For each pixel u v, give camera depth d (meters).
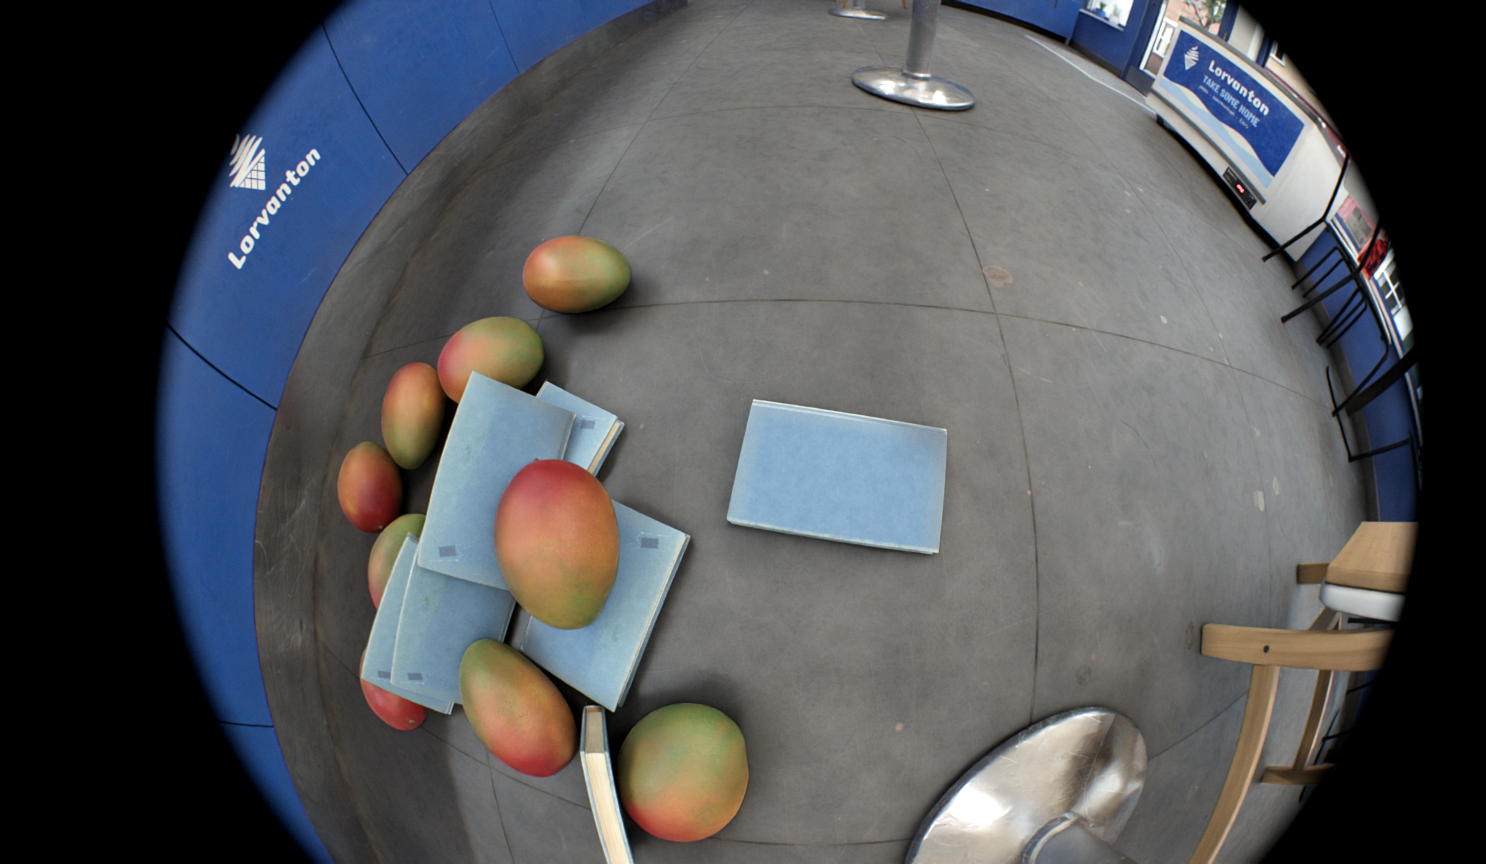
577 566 0.259
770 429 0.368
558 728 0.241
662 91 0.723
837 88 0.677
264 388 0.220
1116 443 0.371
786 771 0.281
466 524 0.273
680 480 0.376
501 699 0.224
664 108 0.671
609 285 0.390
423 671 0.234
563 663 0.298
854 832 0.252
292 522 0.293
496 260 0.514
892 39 0.918
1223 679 0.243
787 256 0.467
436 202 0.591
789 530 0.337
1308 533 0.276
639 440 0.391
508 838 0.224
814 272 0.456
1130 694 0.271
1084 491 0.355
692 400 0.404
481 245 0.538
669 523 0.363
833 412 0.373
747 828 0.257
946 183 0.525
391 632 0.225
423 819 0.202
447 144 0.540
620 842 0.174
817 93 0.664
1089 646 0.300
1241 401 0.383
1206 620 0.282
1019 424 0.383
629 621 0.313
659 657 0.321
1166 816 0.175
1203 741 0.213
